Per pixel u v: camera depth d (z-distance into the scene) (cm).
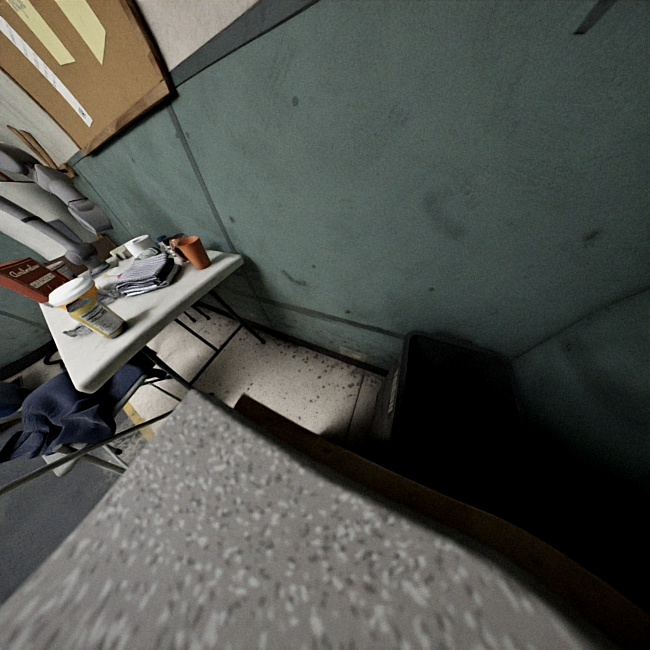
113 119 42.4
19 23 35.5
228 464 8.2
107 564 5.8
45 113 55.2
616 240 21.8
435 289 44.1
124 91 35.1
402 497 9.1
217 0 21.4
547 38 15.0
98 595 5.4
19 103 57.7
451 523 7.9
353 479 10.0
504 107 18.5
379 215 37.0
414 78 20.1
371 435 66.9
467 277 38.0
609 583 21.8
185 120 37.0
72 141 57.3
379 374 96.8
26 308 114.2
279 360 110.0
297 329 99.5
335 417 84.3
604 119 16.5
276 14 20.1
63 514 60.1
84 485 66.0
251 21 21.3
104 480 67.2
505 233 28.6
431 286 44.0
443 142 24.0
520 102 17.7
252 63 25.0
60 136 61.5
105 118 43.3
